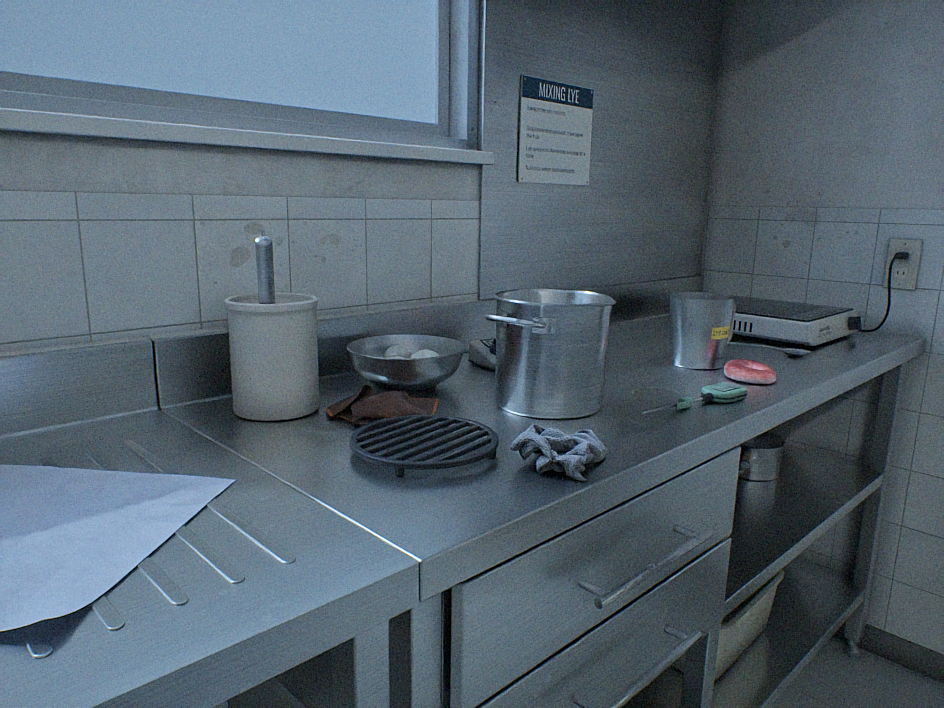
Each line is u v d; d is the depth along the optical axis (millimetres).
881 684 1722
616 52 1594
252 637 477
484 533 634
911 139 1620
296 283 1125
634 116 1684
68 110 890
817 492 1585
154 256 964
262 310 901
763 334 1548
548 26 1424
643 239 1802
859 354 1445
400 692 653
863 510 1754
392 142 1248
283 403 937
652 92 1720
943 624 1712
